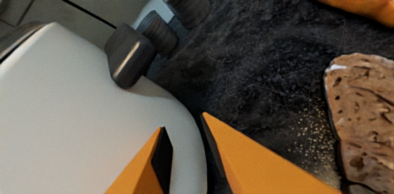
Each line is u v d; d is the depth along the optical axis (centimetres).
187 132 12.5
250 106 15.6
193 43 27.5
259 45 18.1
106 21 29.4
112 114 7.3
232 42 21.2
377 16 11.0
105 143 6.5
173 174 9.3
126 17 33.6
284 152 12.1
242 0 23.8
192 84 22.8
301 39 15.2
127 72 8.1
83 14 29.6
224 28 23.7
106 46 12.1
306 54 14.3
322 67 13.0
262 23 19.2
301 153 11.4
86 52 8.6
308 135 11.6
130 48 7.9
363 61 10.4
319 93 12.3
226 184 13.9
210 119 6.7
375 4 10.9
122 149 7.0
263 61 16.8
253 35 19.3
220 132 5.1
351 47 12.3
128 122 7.9
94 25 31.4
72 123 5.7
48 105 5.3
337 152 9.8
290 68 14.6
